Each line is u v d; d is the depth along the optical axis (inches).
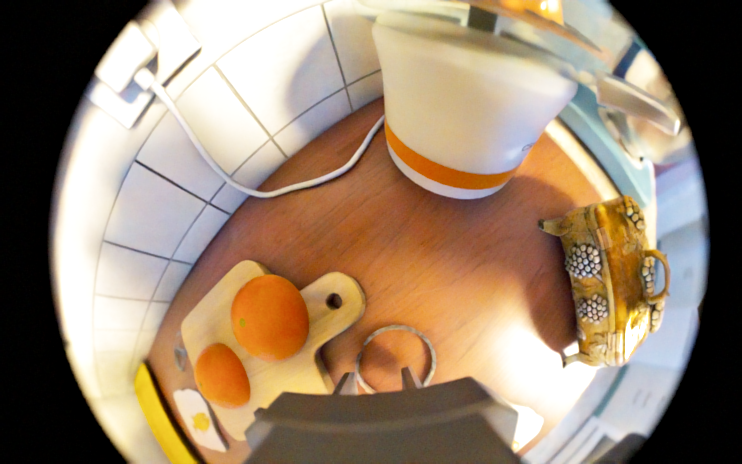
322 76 5.54
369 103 8.22
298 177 7.52
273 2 2.14
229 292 6.01
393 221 6.56
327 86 6.07
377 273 6.21
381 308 5.93
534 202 6.10
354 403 2.40
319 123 7.44
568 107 5.61
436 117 3.43
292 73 4.70
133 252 3.68
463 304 5.65
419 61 2.32
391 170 7.05
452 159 4.35
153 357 6.34
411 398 2.40
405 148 5.10
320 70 5.26
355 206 6.86
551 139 6.71
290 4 2.49
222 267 7.02
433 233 6.30
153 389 4.89
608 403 16.98
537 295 5.31
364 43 5.12
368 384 5.35
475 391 2.19
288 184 7.50
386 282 6.11
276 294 4.89
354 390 4.40
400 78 3.07
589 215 3.54
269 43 3.24
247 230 7.25
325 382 5.02
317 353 5.46
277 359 4.63
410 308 5.83
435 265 6.05
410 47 2.16
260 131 5.75
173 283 6.60
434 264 6.06
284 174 7.68
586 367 4.01
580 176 6.05
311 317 5.48
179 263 6.39
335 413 2.11
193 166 4.50
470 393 2.17
